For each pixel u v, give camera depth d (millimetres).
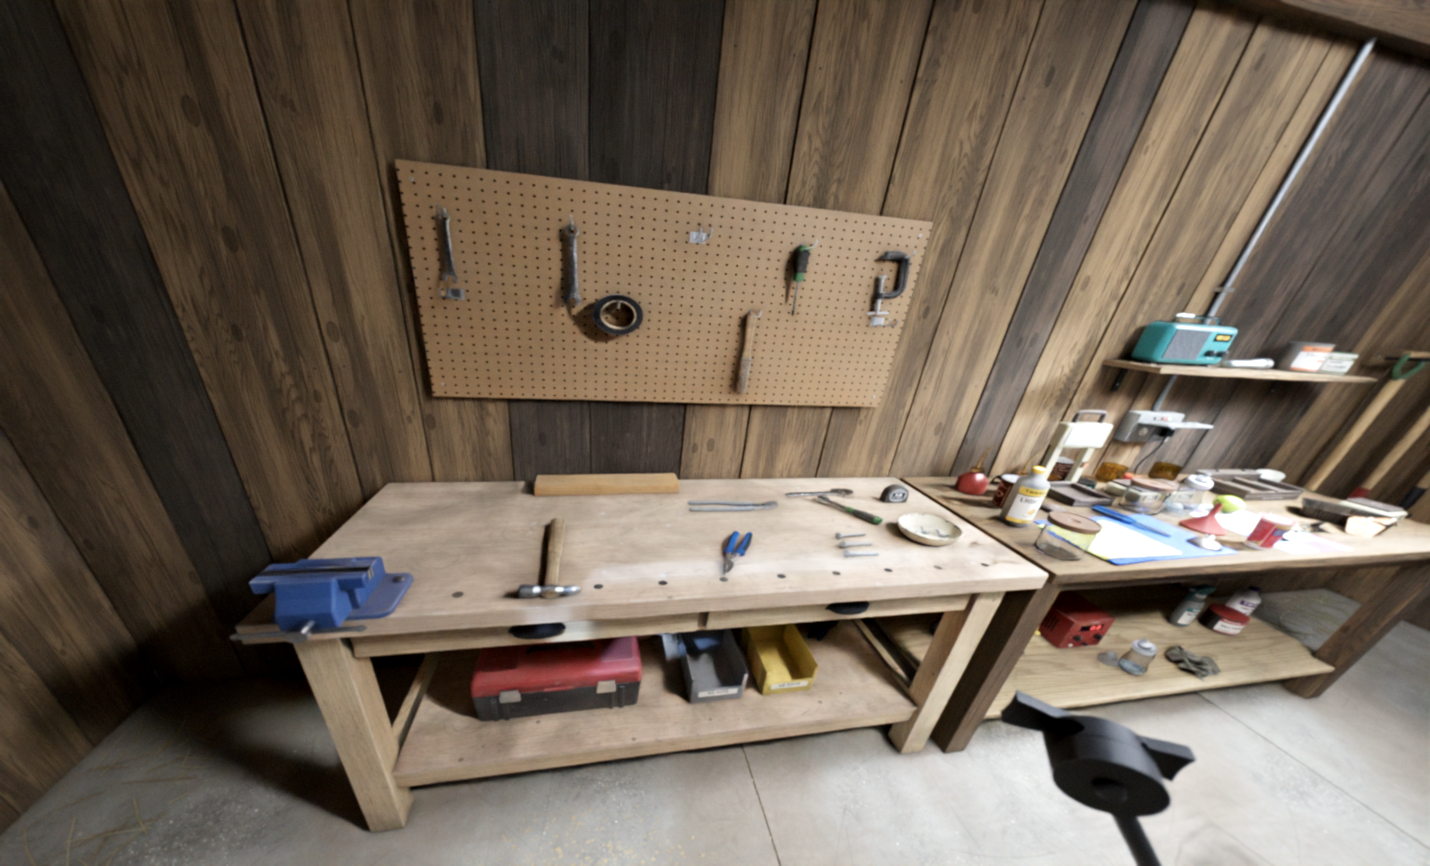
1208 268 1473
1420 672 1955
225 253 1003
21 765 1115
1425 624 2254
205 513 1254
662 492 1360
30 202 911
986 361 1486
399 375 1184
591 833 1163
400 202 1020
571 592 875
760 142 1091
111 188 923
